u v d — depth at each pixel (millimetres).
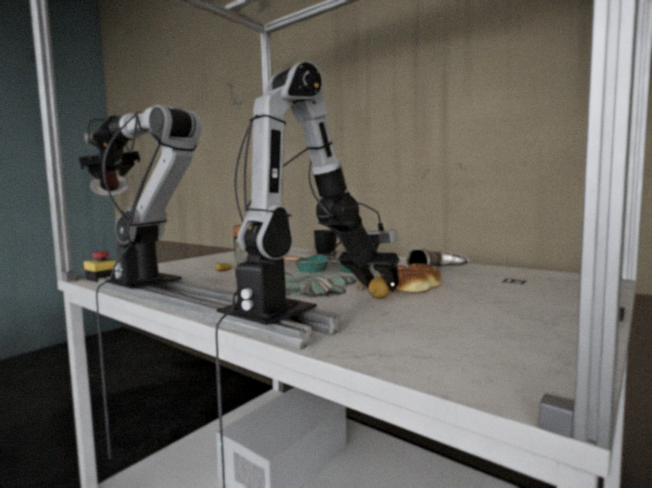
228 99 2418
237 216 2472
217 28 2416
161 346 3086
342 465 1371
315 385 613
